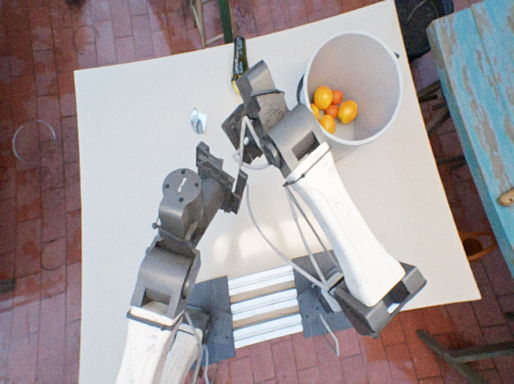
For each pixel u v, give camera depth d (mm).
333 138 618
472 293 785
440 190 837
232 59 936
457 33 965
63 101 1782
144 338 314
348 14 955
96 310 795
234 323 778
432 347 1380
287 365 1473
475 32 963
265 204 840
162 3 1905
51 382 1494
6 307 1566
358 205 833
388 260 308
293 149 317
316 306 729
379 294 304
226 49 943
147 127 895
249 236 822
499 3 978
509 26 962
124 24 1879
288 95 907
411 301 782
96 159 878
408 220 822
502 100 921
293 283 795
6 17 1885
